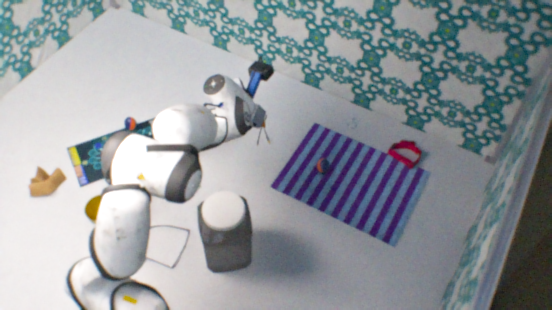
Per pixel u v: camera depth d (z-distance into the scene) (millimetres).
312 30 1903
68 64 2159
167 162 1085
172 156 1096
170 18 2261
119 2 2363
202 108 1232
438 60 1721
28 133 1938
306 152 1904
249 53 2161
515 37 1528
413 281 1618
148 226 1107
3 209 1742
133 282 1184
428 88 1822
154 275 1613
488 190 1687
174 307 1554
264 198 1787
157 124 1148
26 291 1573
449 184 1837
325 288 1599
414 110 1924
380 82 1912
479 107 1769
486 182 1846
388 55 1809
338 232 1715
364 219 1741
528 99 1633
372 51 1832
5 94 2050
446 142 1950
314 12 1841
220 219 1450
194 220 1731
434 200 1797
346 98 2058
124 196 1059
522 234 2189
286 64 2095
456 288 1354
